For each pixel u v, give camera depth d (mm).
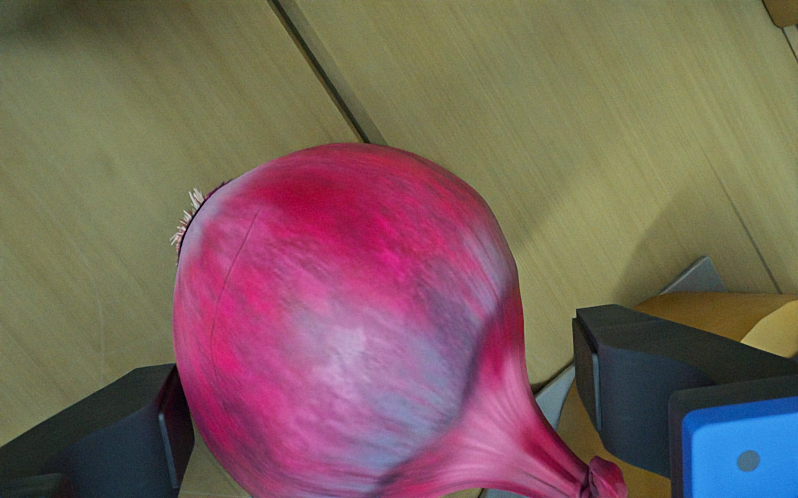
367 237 165
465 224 176
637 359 166
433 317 165
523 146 265
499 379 178
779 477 119
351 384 160
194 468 216
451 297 167
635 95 286
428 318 164
